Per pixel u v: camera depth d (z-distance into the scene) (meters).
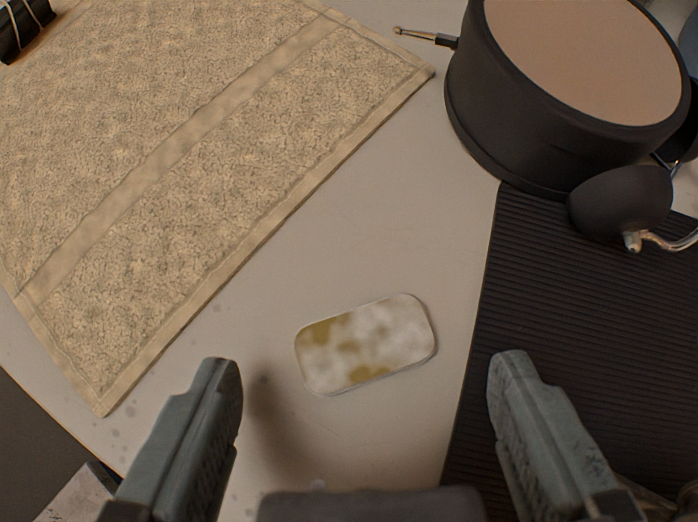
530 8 0.172
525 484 0.113
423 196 0.209
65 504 0.232
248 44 0.237
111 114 0.220
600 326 0.184
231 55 0.234
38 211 0.200
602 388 0.175
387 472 0.168
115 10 0.251
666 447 0.165
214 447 0.123
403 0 0.256
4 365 0.177
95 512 0.232
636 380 0.176
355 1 0.255
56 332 0.180
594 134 0.152
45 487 0.912
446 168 0.214
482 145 0.199
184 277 0.190
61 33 0.246
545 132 0.163
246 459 0.169
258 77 0.228
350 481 0.167
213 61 0.232
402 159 0.216
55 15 0.249
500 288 0.190
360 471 0.168
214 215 0.200
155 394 0.177
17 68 0.236
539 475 0.098
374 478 0.167
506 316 0.185
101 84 0.228
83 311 0.184
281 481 0.166
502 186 0.206
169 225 0.198
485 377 0.177
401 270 0.197
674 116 0.156
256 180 0.207
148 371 0.180
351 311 0.179
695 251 0.197
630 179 0.152
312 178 0.207
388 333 0.176
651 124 0.153
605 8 0.177
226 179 0.207
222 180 0.206
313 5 0.248
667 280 0.192
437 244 0.201
